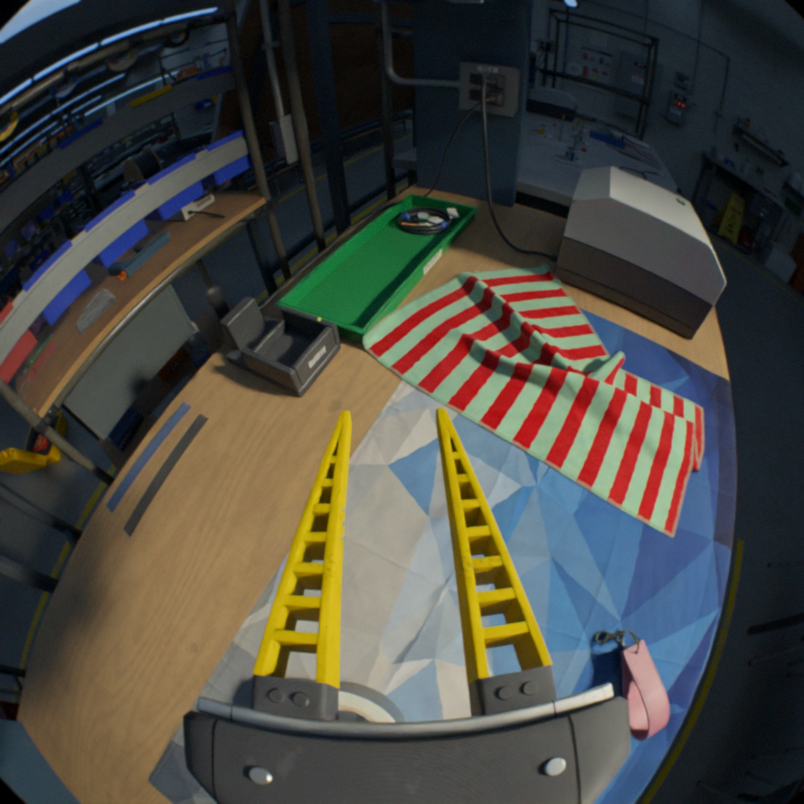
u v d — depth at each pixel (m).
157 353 0.826
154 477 0.382
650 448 0.380
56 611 0.250
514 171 0.659
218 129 0.804
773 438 1.253
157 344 0.815
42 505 1.145
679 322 0.483
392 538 0.346
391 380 0.458
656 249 0.419
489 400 0.434
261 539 0.345
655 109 2.250
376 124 1.742
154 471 0.388
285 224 2.422
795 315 1.963
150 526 0.345
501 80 0.441
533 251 0.595
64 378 0.491
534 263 0.603
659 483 0.358
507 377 0.453
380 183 2.797
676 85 1.860
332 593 0.100
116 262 0.680
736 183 2.269
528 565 0.323
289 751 0.053
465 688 0.256
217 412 0.438
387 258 0.607
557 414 0.419
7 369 0.359
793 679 0.441
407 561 0.332
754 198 1.995
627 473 0.370
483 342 0.483
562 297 0.546
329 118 0.765
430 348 0.483
